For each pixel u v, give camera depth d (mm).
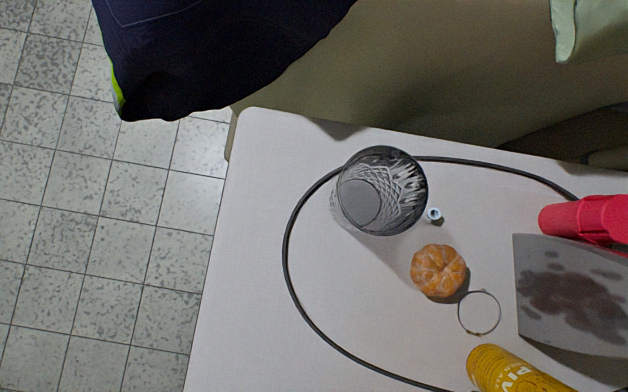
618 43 279
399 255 439
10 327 1210
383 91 569
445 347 429
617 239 348
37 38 1318
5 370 1193
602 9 254
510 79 534
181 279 1242
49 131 1283
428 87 577
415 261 409
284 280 432
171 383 1205
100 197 1264
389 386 423
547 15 374
